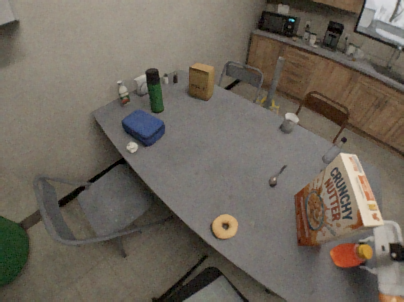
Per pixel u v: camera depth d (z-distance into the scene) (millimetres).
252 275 334
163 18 1083
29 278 547
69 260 721
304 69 1842
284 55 1955
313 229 347
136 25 959
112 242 886
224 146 751
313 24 1887
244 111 952
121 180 872
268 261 362
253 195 555
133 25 943
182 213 508
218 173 639
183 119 897
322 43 1734
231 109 967
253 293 636
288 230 433
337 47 1787
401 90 1042
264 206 516
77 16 668
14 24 456
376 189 479
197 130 833
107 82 992
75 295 554
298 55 1817
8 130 588
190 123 873
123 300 591
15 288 470
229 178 619
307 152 698
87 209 705
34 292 493
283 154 700
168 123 871
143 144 754
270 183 583
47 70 668
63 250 764
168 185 595
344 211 263
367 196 238
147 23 1010
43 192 503
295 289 279
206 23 1443
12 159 638
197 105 995
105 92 1012
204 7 1322
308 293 262
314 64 1717
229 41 1890
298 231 416
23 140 672
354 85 1444
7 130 583
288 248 384
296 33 2060
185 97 1060
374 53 1435
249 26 2108
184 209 520
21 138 659
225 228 463
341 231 246
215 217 496
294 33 1937
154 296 633
